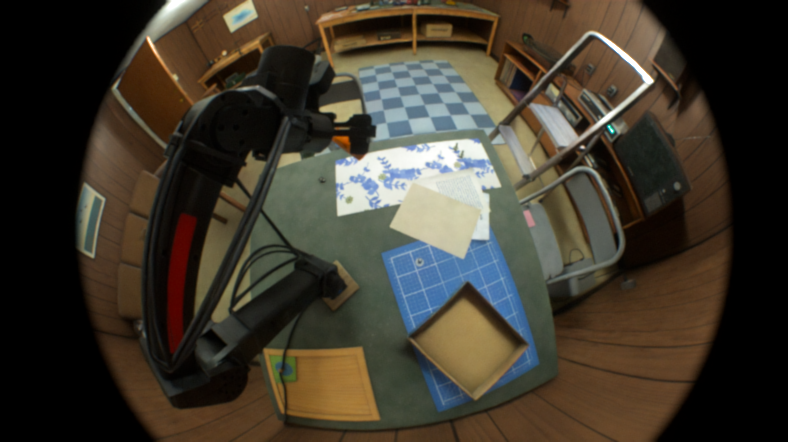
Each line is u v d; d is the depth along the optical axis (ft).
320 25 4.539
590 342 1.484
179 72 2.843
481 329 1.376
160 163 3.480
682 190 0.851
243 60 6.021
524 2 3.043
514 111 2.956
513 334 1.341
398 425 1.127
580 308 2.794
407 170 1.872
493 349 1.313
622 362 0.757
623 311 1.580
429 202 1.752
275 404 1.143
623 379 0.567
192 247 0.298
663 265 1.640
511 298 1.453
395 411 1.180
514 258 1.570
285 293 0.836
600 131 1.635
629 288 2.095
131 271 1.692
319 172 1.916
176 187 0.226
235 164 0.377
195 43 2.792
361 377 1.280
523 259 1.563
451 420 1.203
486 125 5.103
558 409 0.788
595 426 0.374
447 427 1.108
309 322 1.442
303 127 0.546
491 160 1.907
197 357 0.321
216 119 0.258
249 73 6.885
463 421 1.143
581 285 2.651
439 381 1.260
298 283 0.939
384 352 1.363
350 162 1.930
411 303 1.479
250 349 0.541
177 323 0.236
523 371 1.228
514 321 1.388
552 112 2.559
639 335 0.863
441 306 1.351
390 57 6.816
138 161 2.176
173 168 0.184
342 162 1.936
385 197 1.783
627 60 0.684
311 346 1.373
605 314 1.905
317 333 1.412
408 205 1.750
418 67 6.345
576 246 3.862
